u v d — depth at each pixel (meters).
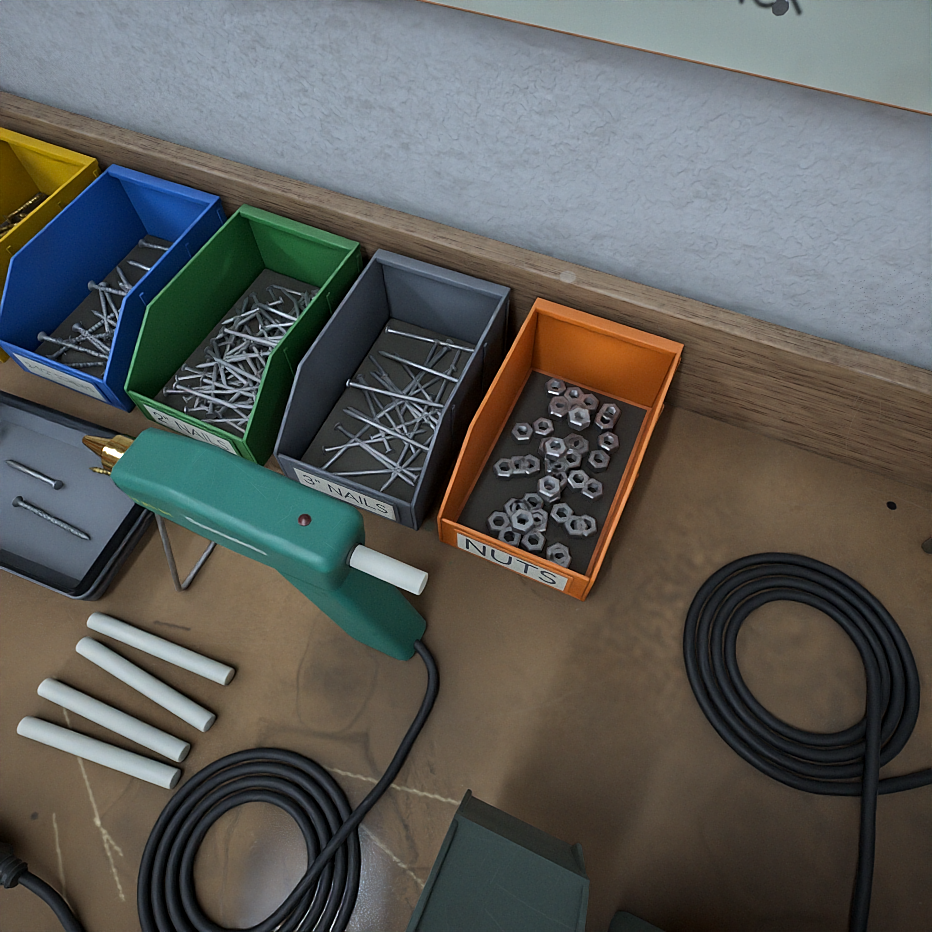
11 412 0.478
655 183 0.384
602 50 0.335
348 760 0.370
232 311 0.517
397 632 0.372
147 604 0.416
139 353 0.450
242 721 0.381
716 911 0.334
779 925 0.330
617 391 0.484
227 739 0.376
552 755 0.370
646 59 0.330
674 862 0.344
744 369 0.428
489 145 0.409
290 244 0.503
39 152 0.533
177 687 0.391
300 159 0.487
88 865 0.346
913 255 0.355
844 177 0.337
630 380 0.468
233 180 0.485
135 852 0.349
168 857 0.347
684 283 0.434
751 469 0.461
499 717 0.381
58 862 0.347
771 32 0.283
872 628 0.402
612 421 0.468
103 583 0.410
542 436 0.466
